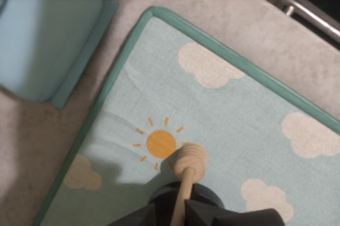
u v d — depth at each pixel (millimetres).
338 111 261
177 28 220
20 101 280
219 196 255
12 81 226
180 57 225
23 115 284
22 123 287
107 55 261
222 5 243
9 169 303
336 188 246
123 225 131
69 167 261
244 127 236
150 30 221
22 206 315
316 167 241
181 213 171
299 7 374
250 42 250
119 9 249
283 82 257
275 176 246
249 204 255
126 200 264
